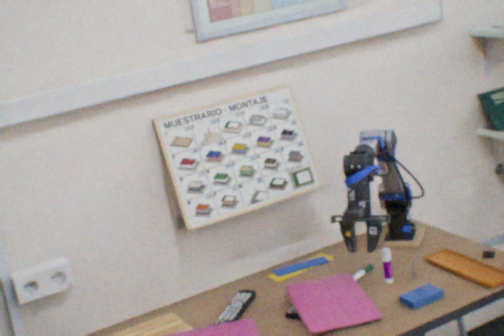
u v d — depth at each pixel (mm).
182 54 2309
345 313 2156
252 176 2377
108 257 2307
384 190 2540
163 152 2286
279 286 2420
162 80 2251
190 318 2309
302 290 2281
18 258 2186
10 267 2180
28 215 2180
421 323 2089
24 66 2110
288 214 2567
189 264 2432
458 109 2822
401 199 2528
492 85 2877
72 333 2295
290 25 2457
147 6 2237
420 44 2698
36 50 2117
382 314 2164
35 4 2096
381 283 2338
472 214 2936
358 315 2141
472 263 2366
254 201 2366
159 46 2273
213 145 2345
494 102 2847
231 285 2477
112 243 2306
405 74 2690
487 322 2908
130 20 2221
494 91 2870
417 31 2683
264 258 2552
